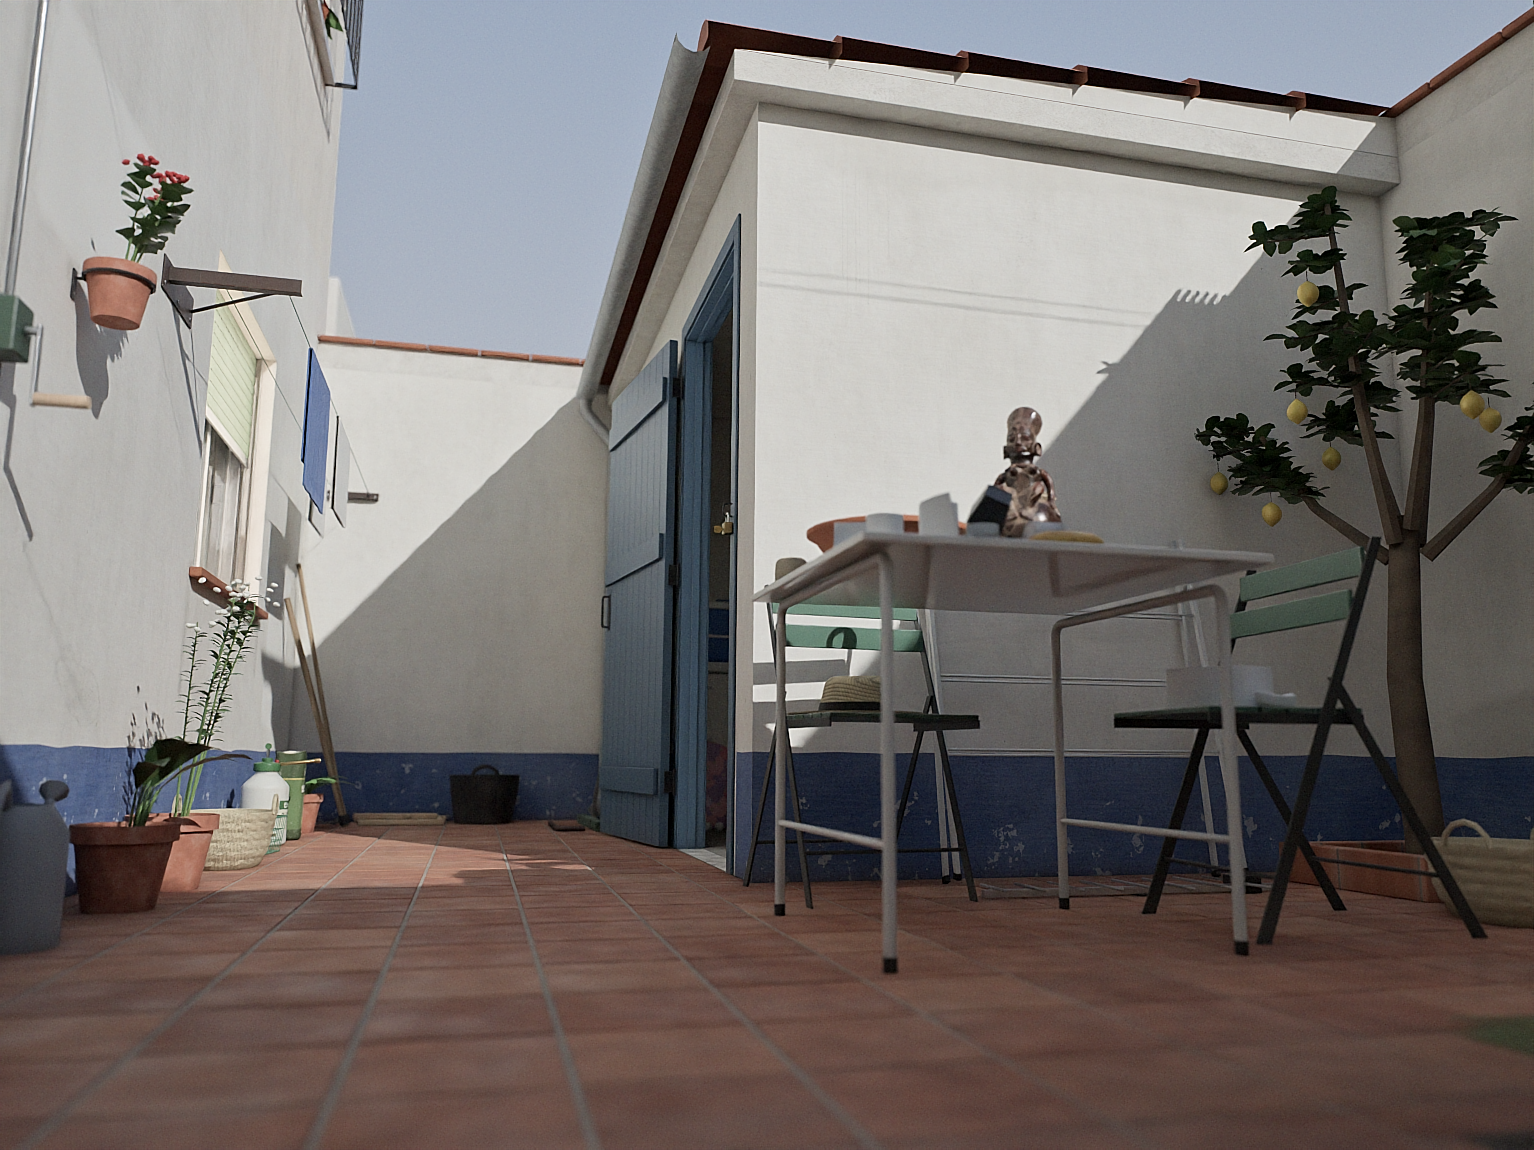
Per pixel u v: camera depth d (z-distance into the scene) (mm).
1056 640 2752
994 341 3619
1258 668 2398
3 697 2339
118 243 2915
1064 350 3679
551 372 6607
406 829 5363
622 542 5106
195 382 3737
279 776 4391
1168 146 3783
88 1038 1391
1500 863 2408
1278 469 3428
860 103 3541
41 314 2442
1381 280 4050
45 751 2581
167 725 3595
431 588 6254
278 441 5261
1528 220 3505
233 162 4121
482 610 6305
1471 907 2478
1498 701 3530
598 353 5815
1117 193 3823
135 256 2683
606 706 5175
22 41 2281
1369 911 2649
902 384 3515
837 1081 1227
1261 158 3873
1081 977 1822
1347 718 2289
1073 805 3445
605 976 1807
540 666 6338
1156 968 1906
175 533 3582
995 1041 1405
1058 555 2031
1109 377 3706
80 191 2634
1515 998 1682
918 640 3110
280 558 5457
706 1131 1060
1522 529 3476
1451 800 3682
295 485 5786
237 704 4633
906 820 3306
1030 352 3646
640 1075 1245
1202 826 3544
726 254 3868
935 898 2845
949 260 3623
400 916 2462
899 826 3161
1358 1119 1108
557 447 6549
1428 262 3059
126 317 2598
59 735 2665
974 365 3588
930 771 3347
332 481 4772
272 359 5108
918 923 2409
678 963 1923
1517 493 3499
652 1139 1037
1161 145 3776
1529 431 3117
